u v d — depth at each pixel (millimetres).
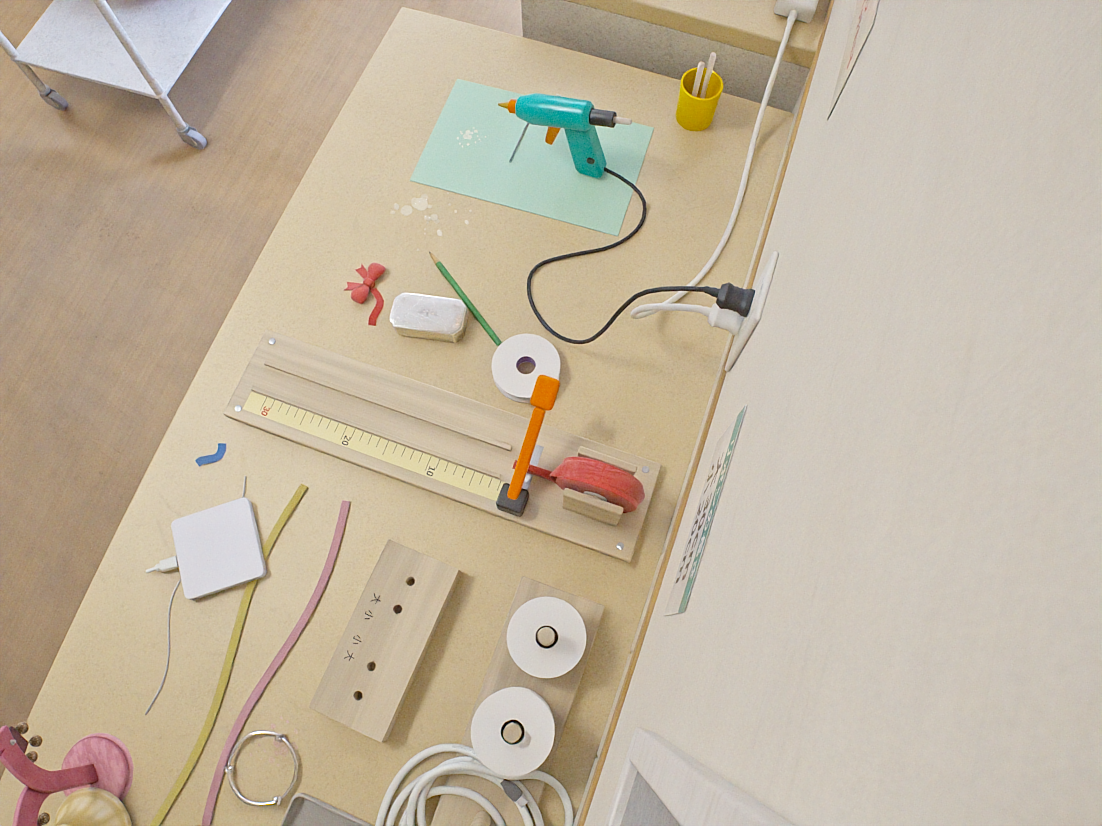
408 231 914
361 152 952
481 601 776
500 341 861
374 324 874
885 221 300
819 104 710
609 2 959
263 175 1863
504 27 2013
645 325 874
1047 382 134
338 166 945
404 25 1020
